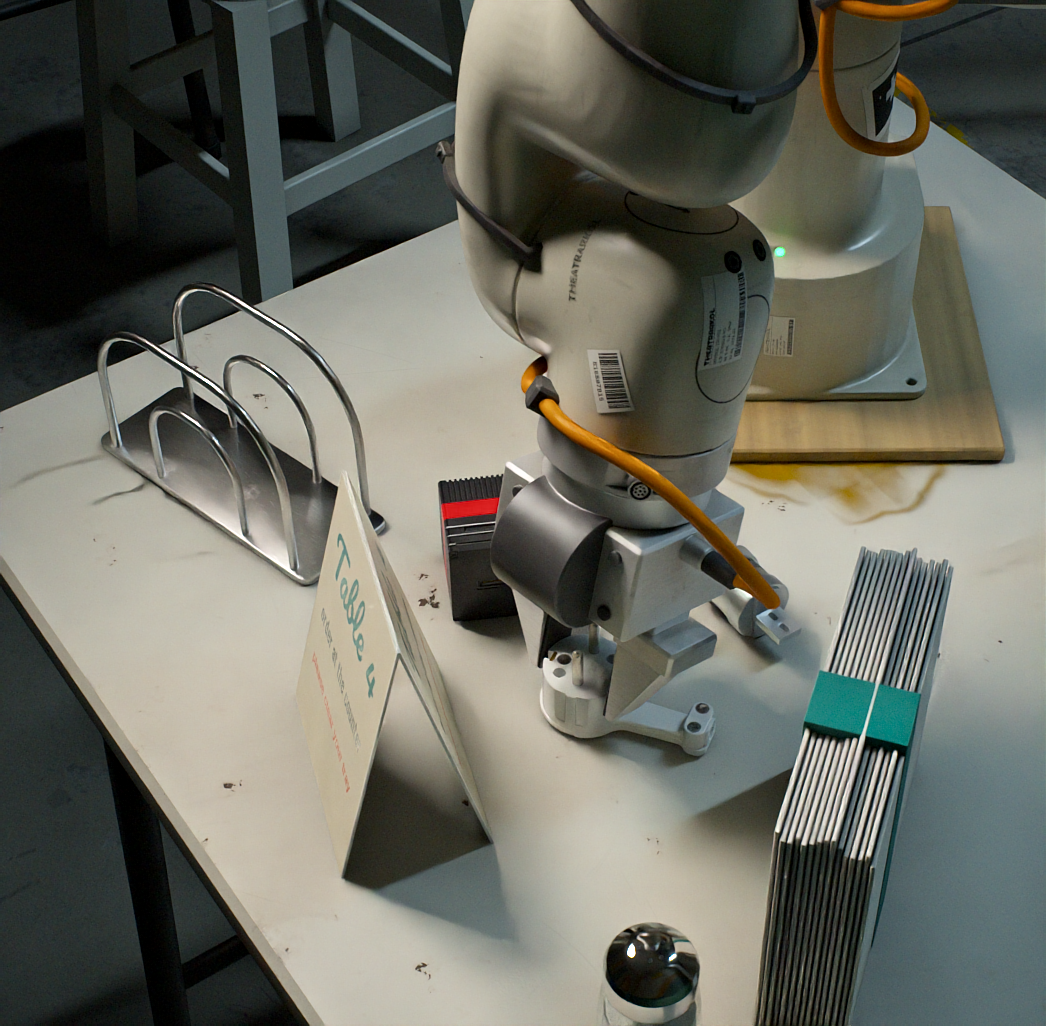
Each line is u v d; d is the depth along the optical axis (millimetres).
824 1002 747
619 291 742
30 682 1857
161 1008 1335
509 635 918
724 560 790
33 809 1756
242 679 903
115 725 887
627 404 759
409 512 975
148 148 2451
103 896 1691
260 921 813
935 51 2563
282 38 2618
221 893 827
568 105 700
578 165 731
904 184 1010
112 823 1743
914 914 808
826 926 719
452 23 2084
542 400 780
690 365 748
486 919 811
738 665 902
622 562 789
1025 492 975
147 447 1005
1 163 2436
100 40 2122
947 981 787
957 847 831
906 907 811
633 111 684
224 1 1894
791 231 968
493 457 1000
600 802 851
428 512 974
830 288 964
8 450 1012
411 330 1070
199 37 2235
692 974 697
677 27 661
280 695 896
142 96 2530
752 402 1012
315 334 1070
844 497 973
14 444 1015
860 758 714
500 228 765
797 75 685
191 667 908
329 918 813
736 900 815
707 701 888
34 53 2606
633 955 696
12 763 1792
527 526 797
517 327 791
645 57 668
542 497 801
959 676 895
